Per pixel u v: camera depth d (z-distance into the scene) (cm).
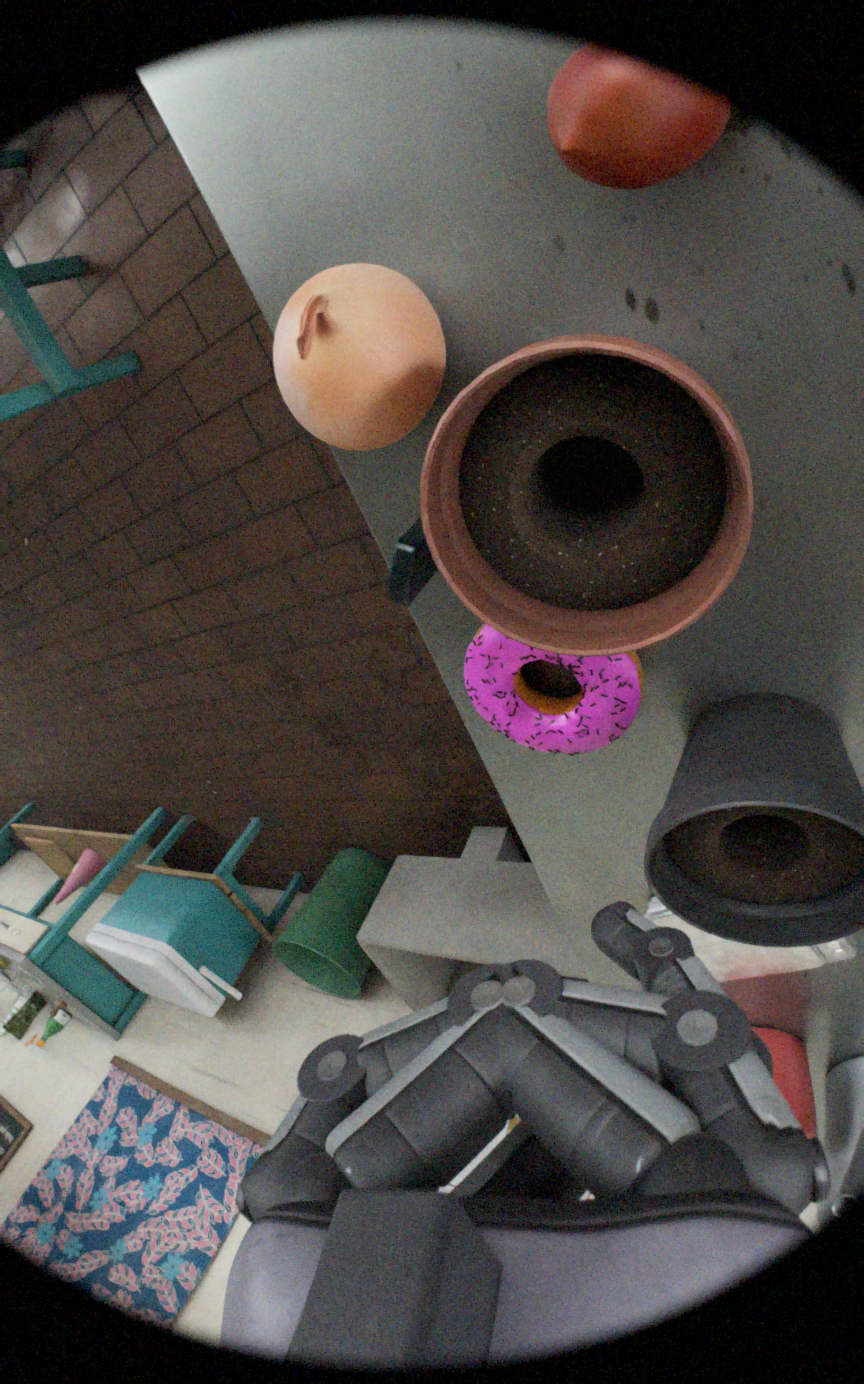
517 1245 6.4
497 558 24.7
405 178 23.4
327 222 25.7
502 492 22.8
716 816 28.5
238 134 24.3
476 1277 5.5
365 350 22.4
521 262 23.9
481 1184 11.2
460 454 22.8
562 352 17.2
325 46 20.5
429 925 153.7
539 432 20.8
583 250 22.7
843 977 43.3
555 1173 11.0
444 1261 5.1
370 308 22.1
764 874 30.0
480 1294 5.5
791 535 26.3
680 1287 5.2
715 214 19.9
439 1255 5.1
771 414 23.6
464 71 19.7
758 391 23.3
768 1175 6.6
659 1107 8.0
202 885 219.2
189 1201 166.1
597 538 23.8
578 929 53.6
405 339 22.7
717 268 21.1
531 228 22.9
